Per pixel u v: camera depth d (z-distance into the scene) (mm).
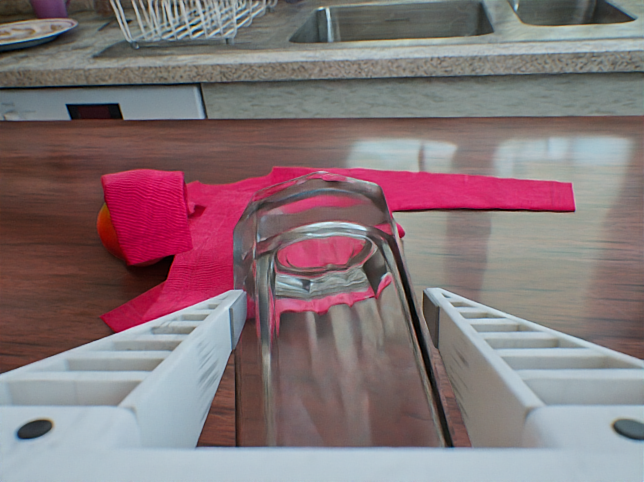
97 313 427
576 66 730
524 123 691
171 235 438
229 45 939
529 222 490
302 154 663
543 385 81
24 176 673
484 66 752
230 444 313
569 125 673
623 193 521
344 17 1178
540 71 743
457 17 1136
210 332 114
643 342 355
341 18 1180
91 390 84
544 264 435
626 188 529
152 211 430
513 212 507
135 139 753
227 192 555
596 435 64
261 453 51
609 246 449
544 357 91
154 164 673
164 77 851
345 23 1184
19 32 1155
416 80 810
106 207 445
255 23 1092
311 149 674
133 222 430
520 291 409
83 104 933
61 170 680
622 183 538
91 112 939
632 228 469
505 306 396
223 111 899
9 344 404
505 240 469
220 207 525
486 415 90
